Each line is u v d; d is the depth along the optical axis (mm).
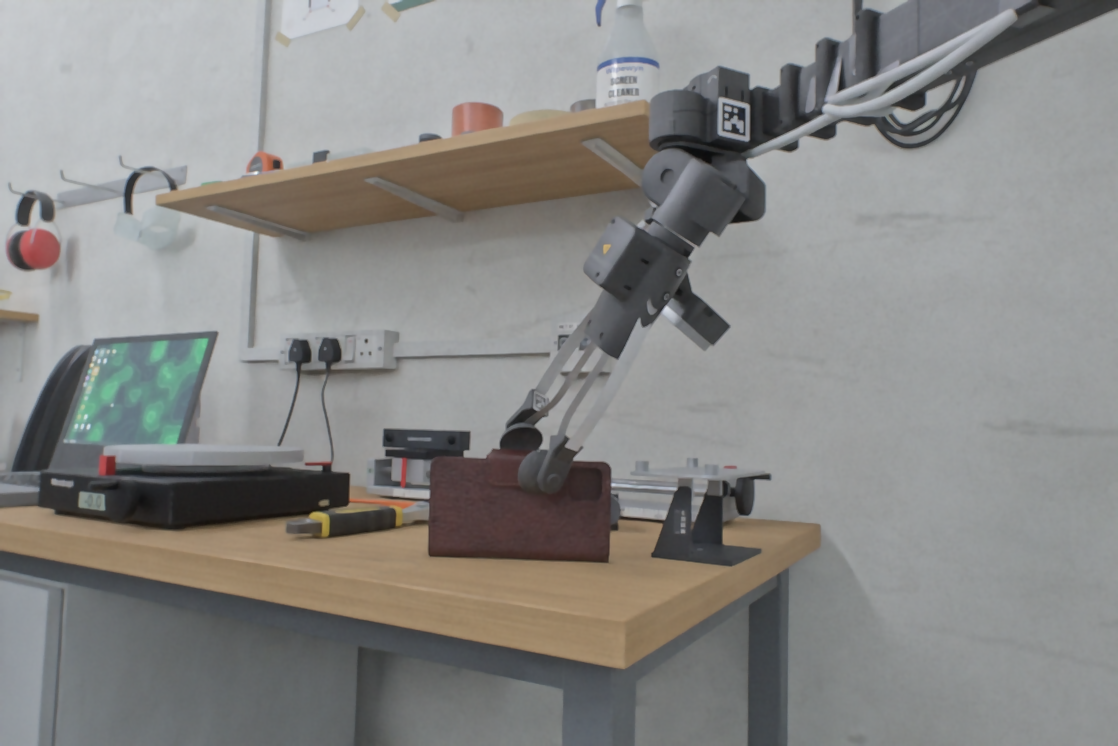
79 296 1869
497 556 669
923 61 479
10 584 871
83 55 1933
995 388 922
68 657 850
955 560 931
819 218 1035
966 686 916
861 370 997
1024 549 897
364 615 571
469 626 526
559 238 1229
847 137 1025
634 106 895
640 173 1083
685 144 614
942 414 948
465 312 1308
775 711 928
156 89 1775
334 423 1436
